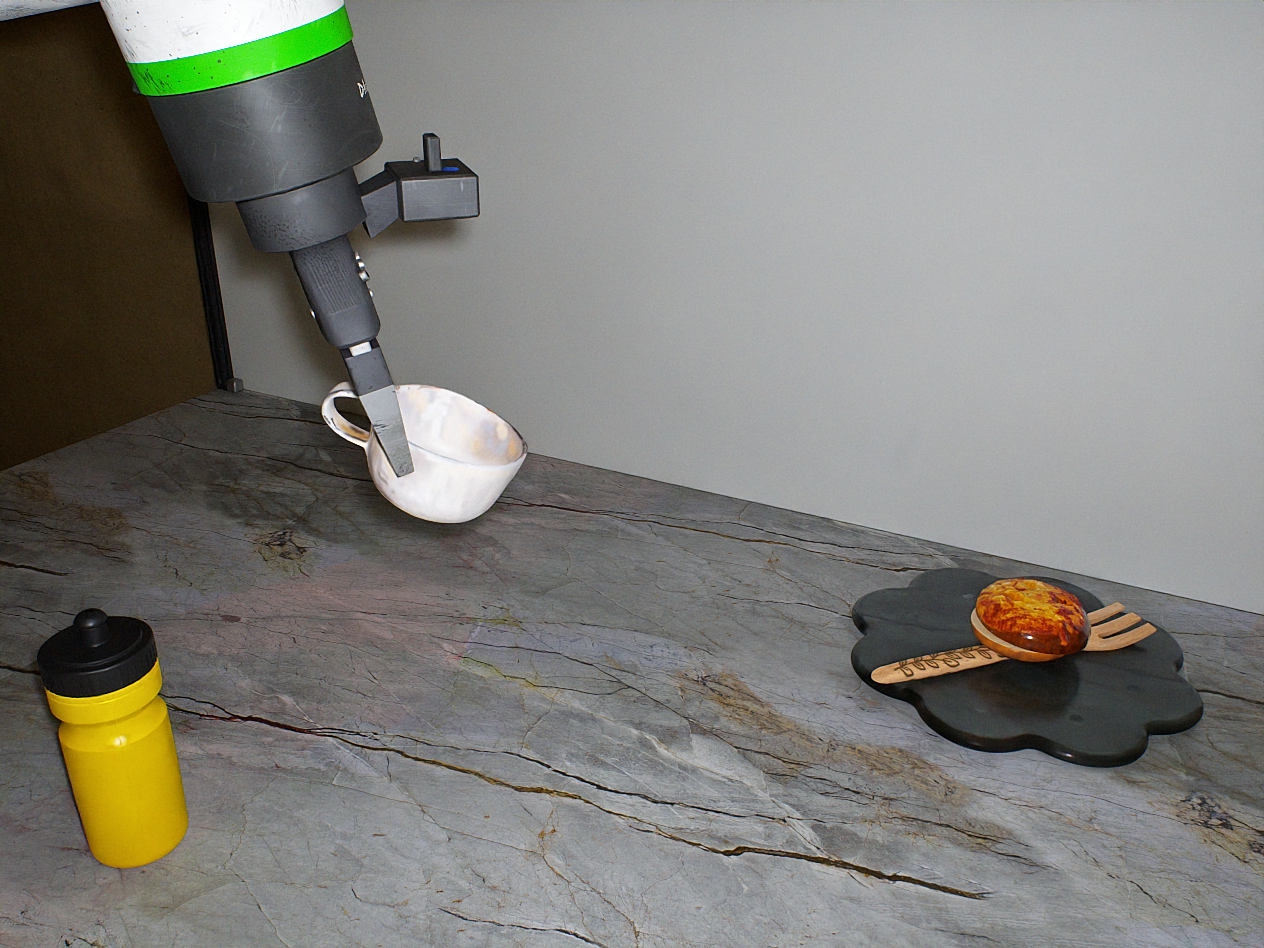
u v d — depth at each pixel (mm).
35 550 1214
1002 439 1175
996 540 1220
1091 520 1162
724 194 1219
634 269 1307
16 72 1841
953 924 739
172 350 1913
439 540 1247
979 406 1173
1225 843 813
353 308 523
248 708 952
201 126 484
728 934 729
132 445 1495
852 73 1107
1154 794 863
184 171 509
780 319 1243
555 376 1420
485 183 1360
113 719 718
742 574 1182
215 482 1386
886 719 948
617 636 1065
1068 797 858
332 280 526
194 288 1827
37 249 1991
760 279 1236
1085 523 1166
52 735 915
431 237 1430
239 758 890
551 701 967
